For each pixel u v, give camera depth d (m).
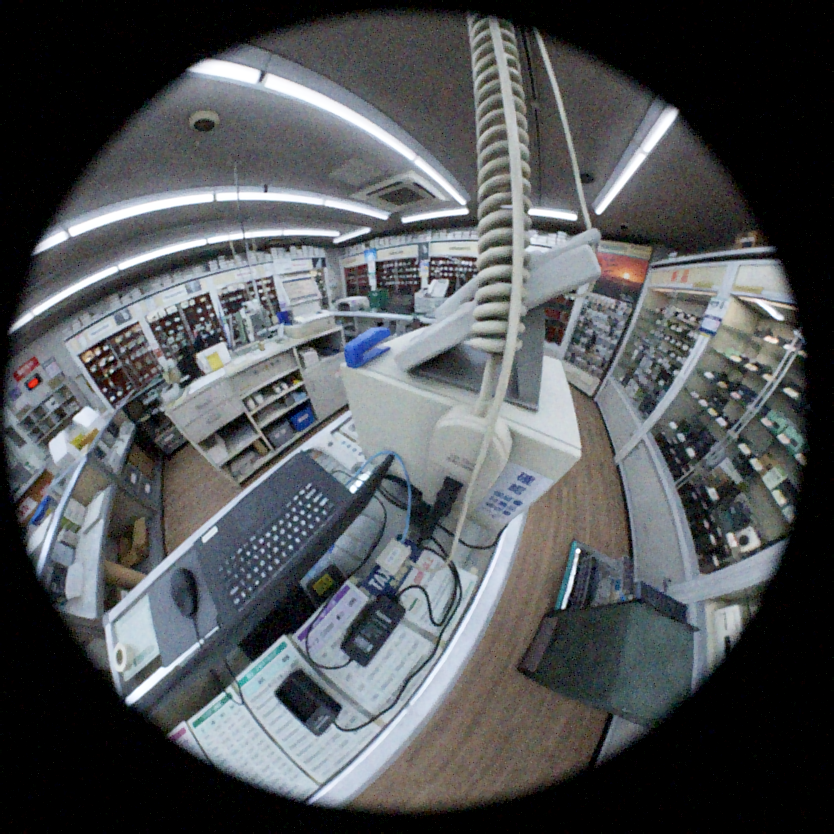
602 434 1.601
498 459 0.151
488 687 0.313
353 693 0.093
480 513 0.278
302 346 1.909
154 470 1.066
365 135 0.512
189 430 0.780
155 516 0.721
